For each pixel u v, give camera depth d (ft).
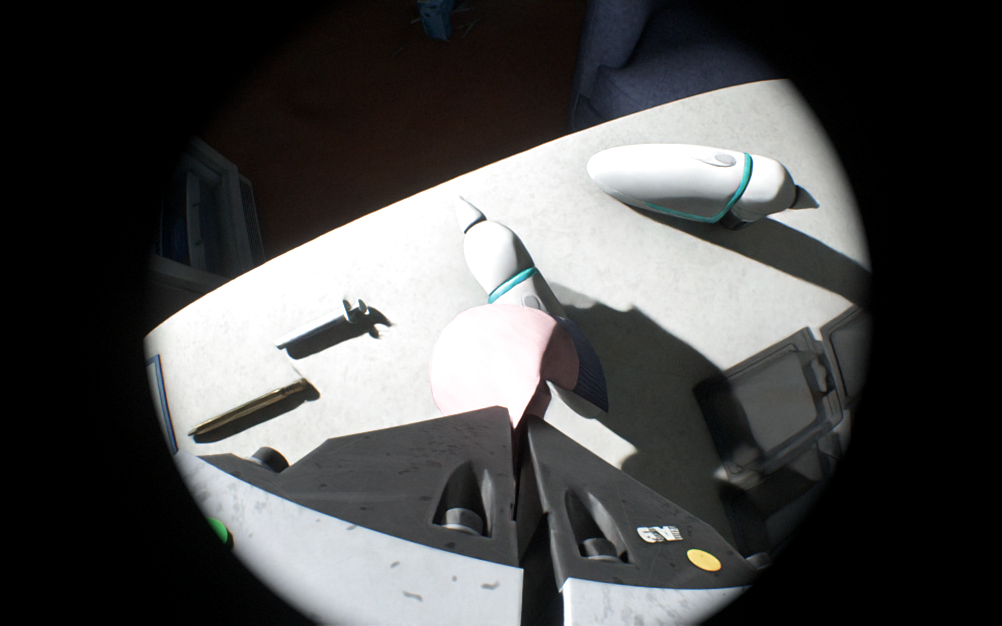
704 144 0.893
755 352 0.799
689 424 0.779
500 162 0.901
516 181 0.890
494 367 0.348
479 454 0.195
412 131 4.097
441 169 3.994
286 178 4.071
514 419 0.270
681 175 0.673
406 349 0.831
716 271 0.835
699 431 0.775
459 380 0.386
